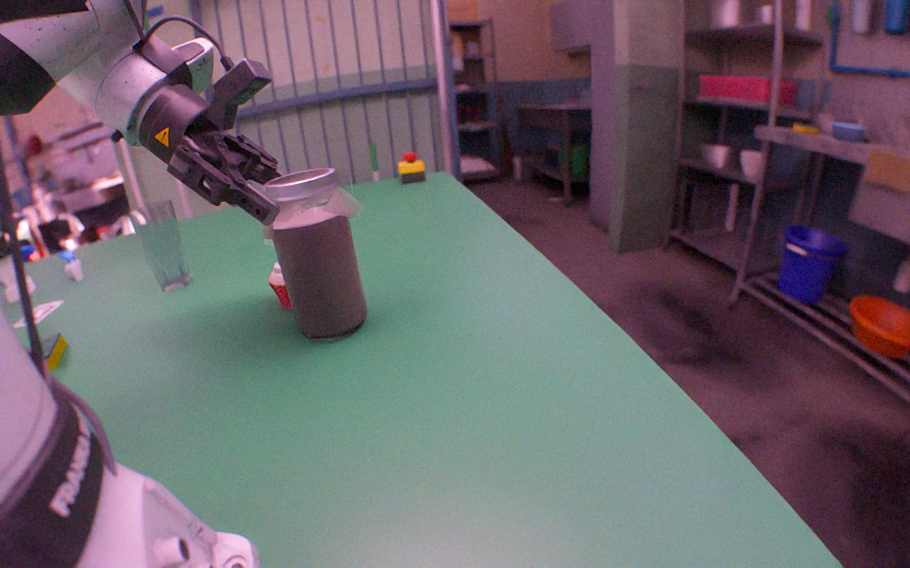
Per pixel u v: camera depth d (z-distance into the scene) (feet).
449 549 0.623
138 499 0.422
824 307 3.965
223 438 0.892
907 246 3.160
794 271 4.092
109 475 0.412
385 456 0.838
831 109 3.819
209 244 2.490
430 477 0.778
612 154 7.243
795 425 2.994
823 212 4.467
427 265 1.780
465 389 1.026
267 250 2.207
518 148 14.318
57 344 1.265
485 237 2.040
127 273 2.170
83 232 10.054
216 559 0.558
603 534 0.609
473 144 13.904
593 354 1.099
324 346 1.260
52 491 0.280
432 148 5.520
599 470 0.743
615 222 6.993
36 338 0.382
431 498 0.730
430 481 0.769
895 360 3.313
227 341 1.325
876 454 2.361
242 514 0.689
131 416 0.954
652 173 6.472
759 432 3.053
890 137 3.049
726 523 0.565
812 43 3.823
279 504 0.719
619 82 5.826
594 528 0.624
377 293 1.574
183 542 0.433
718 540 0.539
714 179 6.223
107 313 1.633
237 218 3.082
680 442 0.766
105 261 2.525
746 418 3.249
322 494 0.745
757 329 4.513
